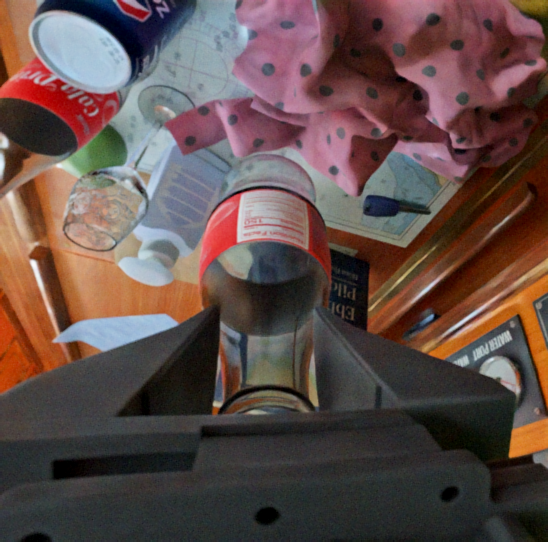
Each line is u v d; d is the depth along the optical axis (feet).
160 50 0.864
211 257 0.518
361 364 0.270
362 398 0.258
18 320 8.225
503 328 1.141
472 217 1.764
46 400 0.175
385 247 1.923
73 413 0.166
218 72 1.196
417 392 0.224
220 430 0.171
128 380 0.206
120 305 2.332
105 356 0.237
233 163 1.490
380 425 0.191
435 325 1.387
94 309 2.371
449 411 0.218
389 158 1.497
